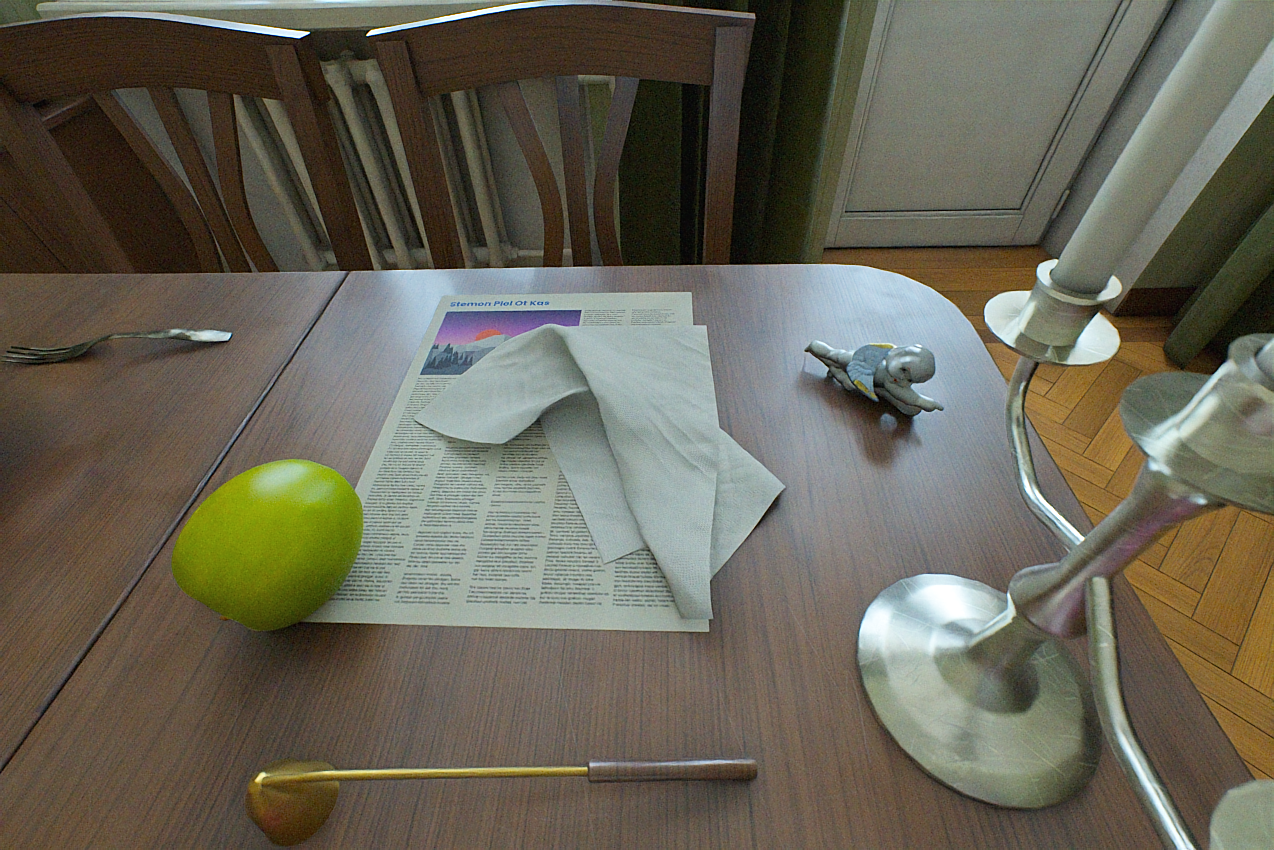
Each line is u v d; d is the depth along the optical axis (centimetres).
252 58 64.6
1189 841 17.8
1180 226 151.5
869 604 35.5
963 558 37.4
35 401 51.4
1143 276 162.4
